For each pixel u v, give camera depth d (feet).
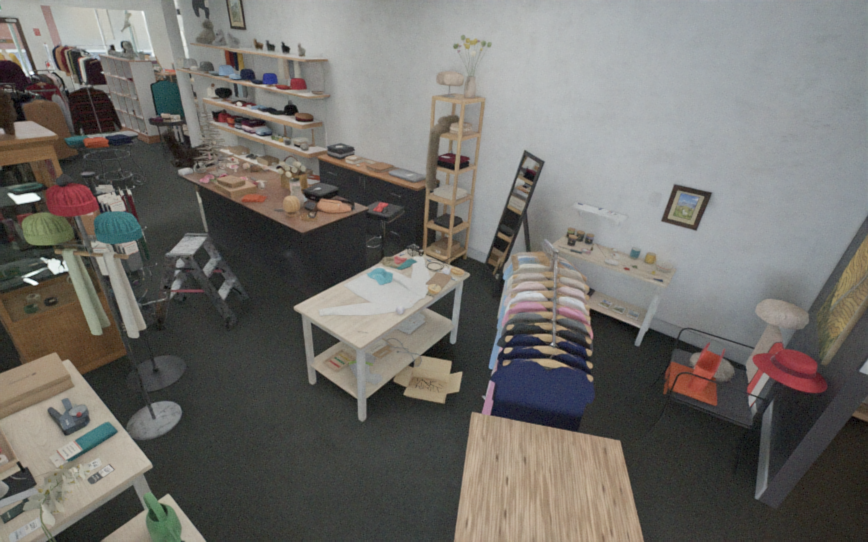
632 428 10.634
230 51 22.392
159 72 41.594
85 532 7.809
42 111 23.528
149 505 5.771
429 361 11.674
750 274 12.077
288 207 13.151
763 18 10.027
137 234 7.522
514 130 14.836
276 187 15.640
